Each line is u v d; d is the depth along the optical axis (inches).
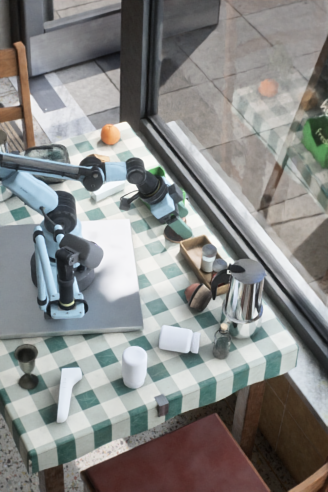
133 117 131.78
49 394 89.40
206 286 98.28
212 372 91.95
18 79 122.73
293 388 110.87
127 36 125.14
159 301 97.75
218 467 98.30
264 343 94.62
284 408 114.66
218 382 91.64
